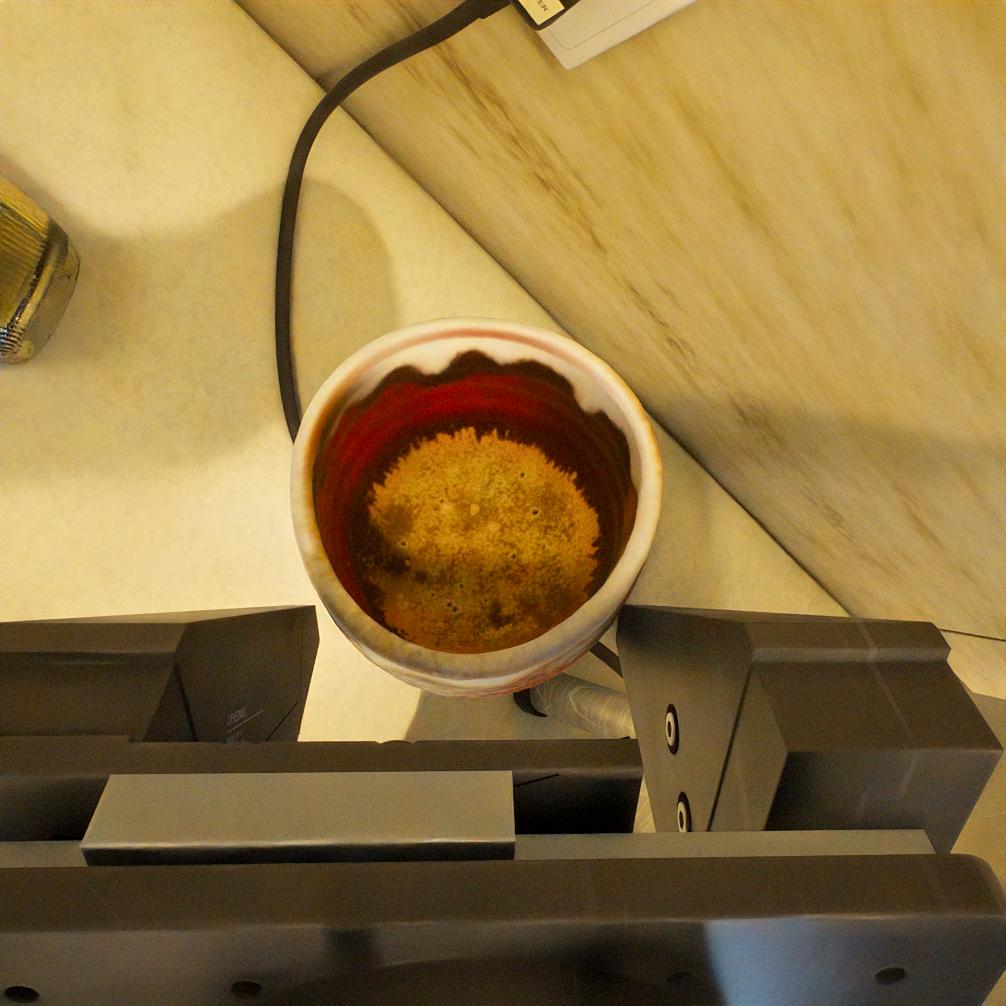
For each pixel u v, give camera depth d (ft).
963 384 1.274
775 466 1.786
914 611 2.124
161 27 1.195
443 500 0.774
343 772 0.279
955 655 2.258
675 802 0.469
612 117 1.128
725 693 0.379
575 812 0.296
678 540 1.890
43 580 1.145
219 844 0.256
